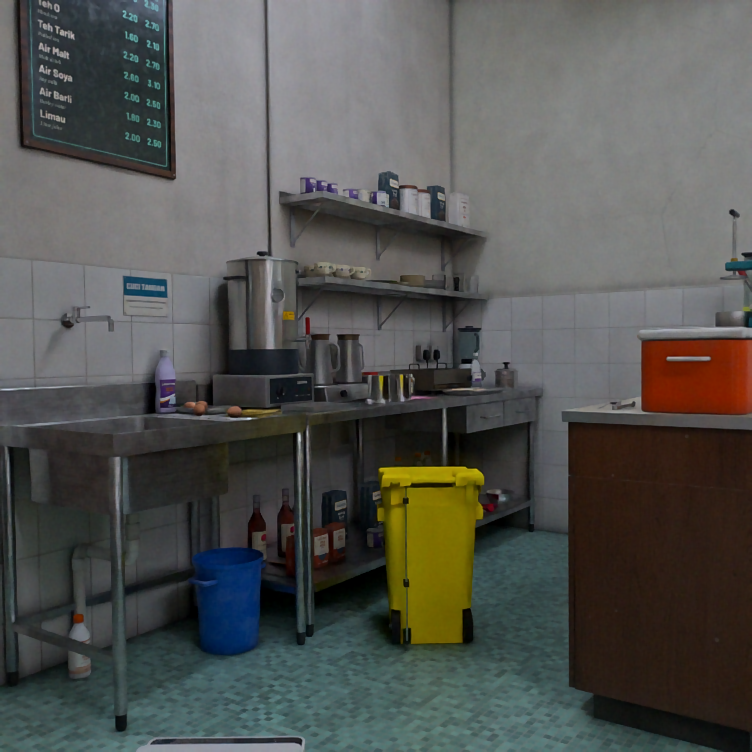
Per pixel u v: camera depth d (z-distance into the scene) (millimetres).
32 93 2645
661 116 4255
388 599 3165
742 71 4021
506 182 4784
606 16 4406
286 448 3719
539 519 4729
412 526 2872
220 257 3367
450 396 3978
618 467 2227
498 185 4815
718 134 4096
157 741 1283
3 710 2402
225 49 3379
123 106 2944
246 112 3487
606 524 2252
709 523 2093
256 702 2438
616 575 2240
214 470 2576
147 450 2309
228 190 3402
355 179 4156
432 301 4805
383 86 4360
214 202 3336
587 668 2298
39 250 2680
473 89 4890
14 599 2567
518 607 3314
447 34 4934
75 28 2775
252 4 3511
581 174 4517
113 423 2815
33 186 2660
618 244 4410
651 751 2116
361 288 4174
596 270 4486
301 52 3788
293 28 3739
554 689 2509
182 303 3190
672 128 4225
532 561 4034
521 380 4765
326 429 3967
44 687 2565
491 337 4870
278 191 3664
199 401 3055
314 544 3192
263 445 3590
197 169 3256
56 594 2739
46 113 2687
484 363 4905
